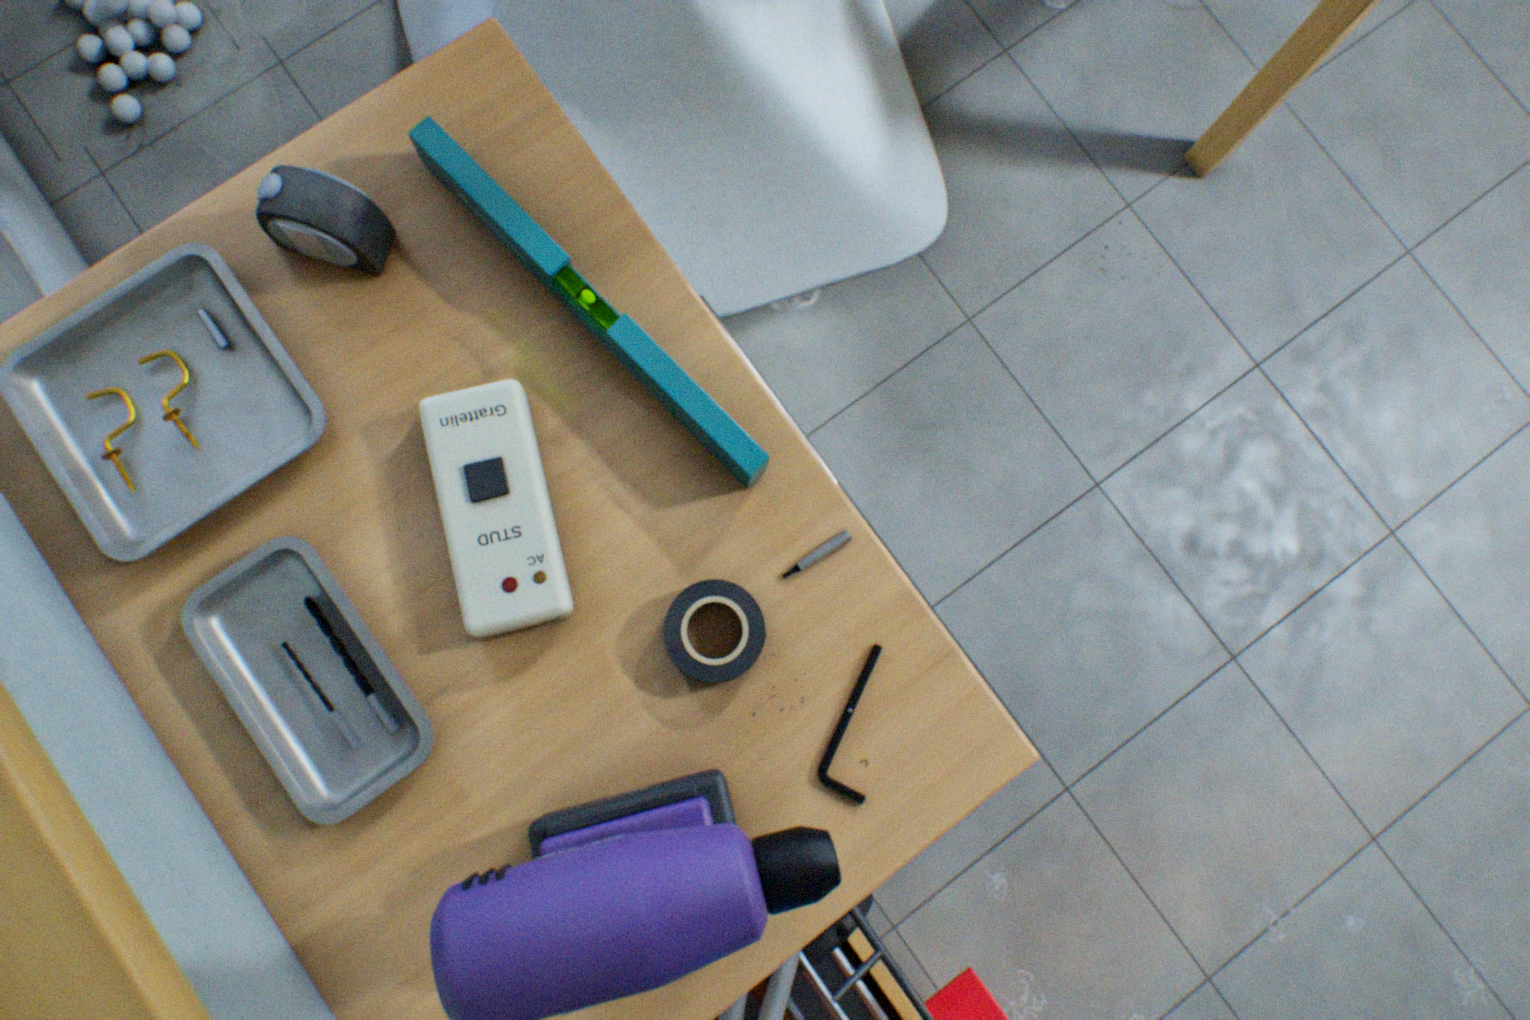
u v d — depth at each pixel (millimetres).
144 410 711
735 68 1290
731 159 1441
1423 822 1601
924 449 1658
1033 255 1715
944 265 1707
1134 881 1570
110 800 584
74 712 608
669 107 1365
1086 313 1704
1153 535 1652
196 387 714
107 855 258
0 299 1199
